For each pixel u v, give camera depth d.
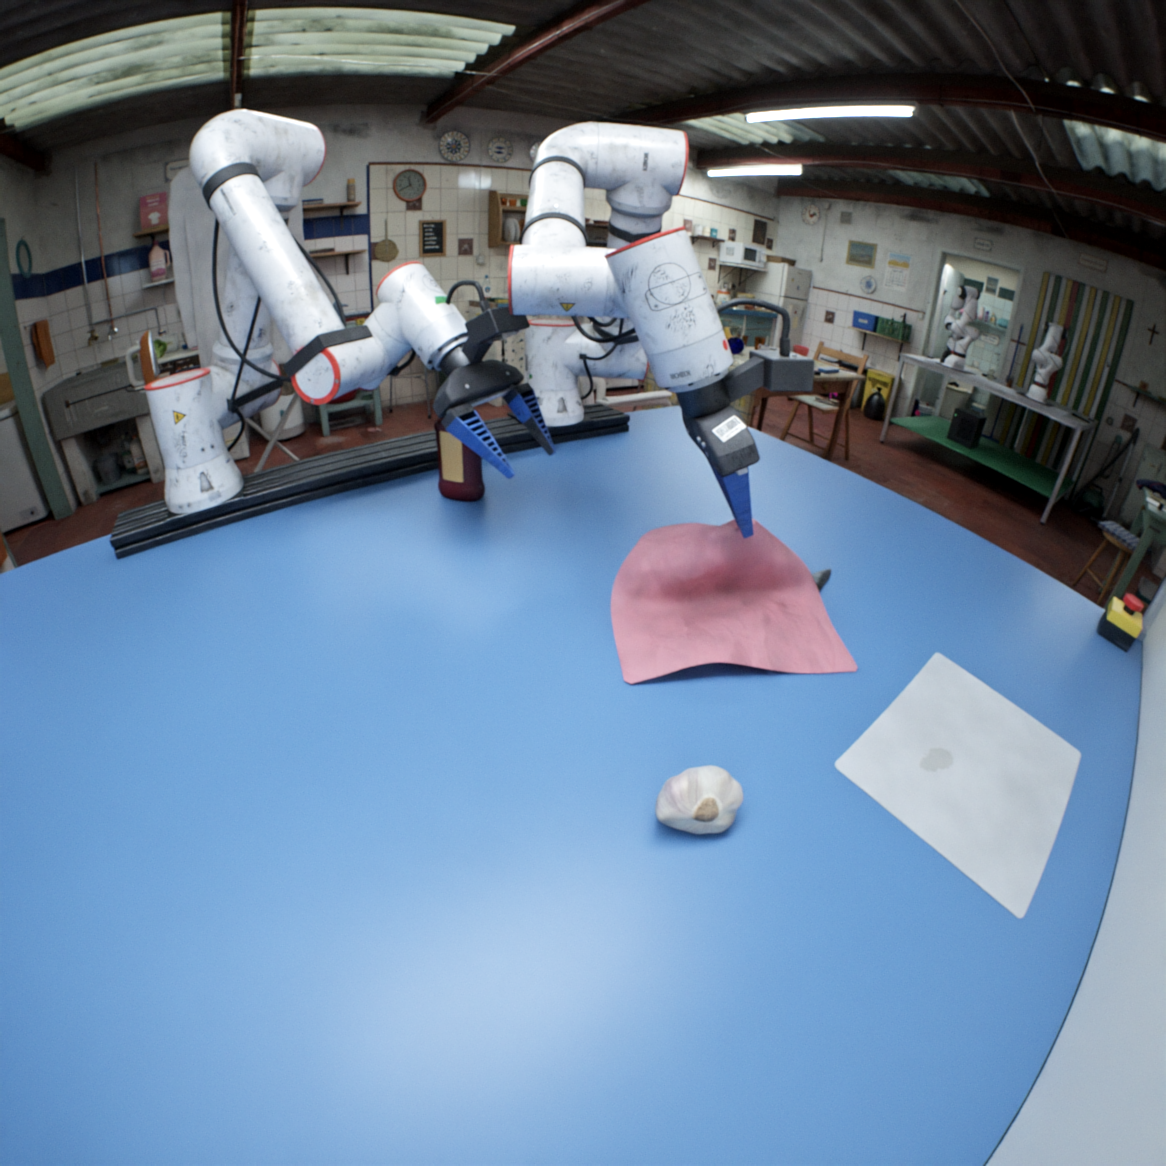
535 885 0.341
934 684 0.522
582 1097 0.213
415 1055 0.227
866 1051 0.220
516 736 0.462
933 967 0.262
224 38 1.280
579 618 0.612
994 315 5.063
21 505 2.250
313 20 1.418
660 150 0.629
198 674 0.484
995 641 0.591
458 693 0.502
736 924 0.314
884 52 1.487
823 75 1.964
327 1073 0.206
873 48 1.471
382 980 0.267
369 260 3.485
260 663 0.511
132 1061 0.167
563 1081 0.221
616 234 0.779
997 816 0.365
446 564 0.695
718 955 0.295
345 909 0.307
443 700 0.493
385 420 3.903
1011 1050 0.189
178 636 0.531
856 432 4.422
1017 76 1.150
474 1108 0.202
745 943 0.301
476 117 3.233
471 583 0.661
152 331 2.785
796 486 0.991
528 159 3.668
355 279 3.511
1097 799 0.357
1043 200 2.686
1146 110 0.729
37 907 0.228
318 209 3.015
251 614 0.579
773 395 2.537
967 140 2.188
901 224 4.226
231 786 0.378
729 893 0.336
